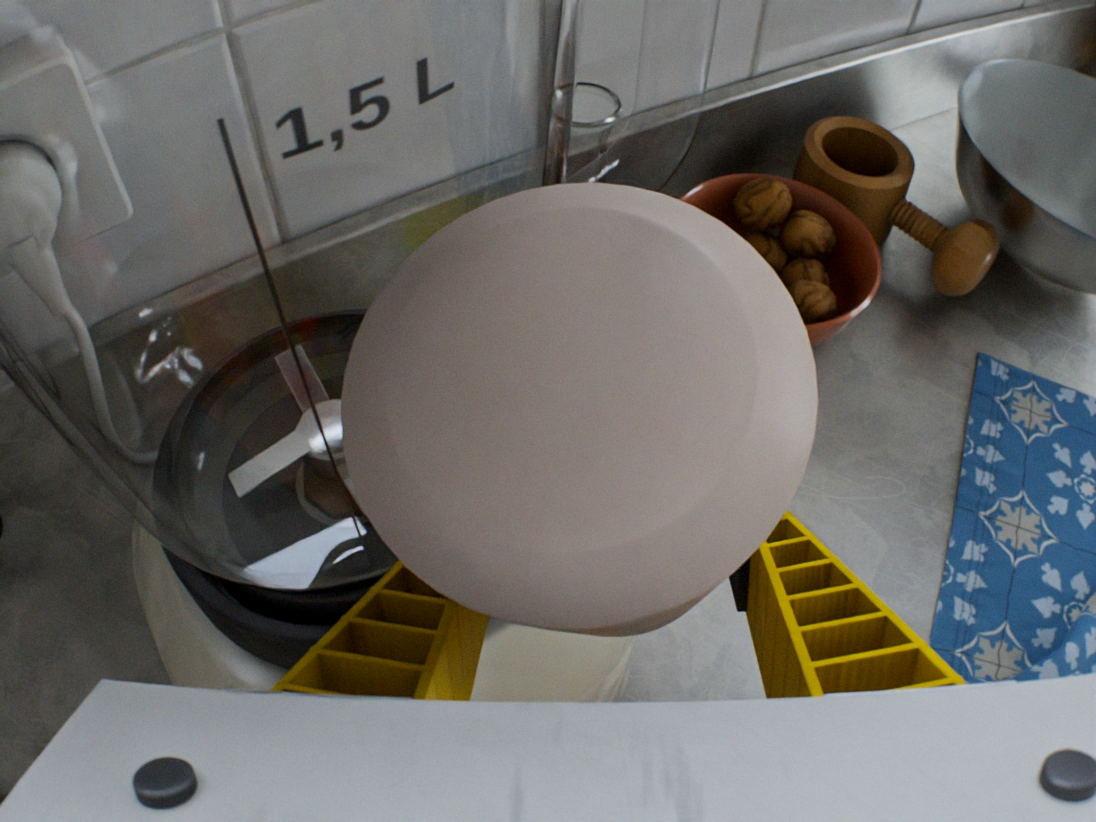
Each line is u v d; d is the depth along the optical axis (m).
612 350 0.100
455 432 0.099
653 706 0.085
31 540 0.427
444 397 0.101
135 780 0.071
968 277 0.493
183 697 0.087
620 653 0.308
